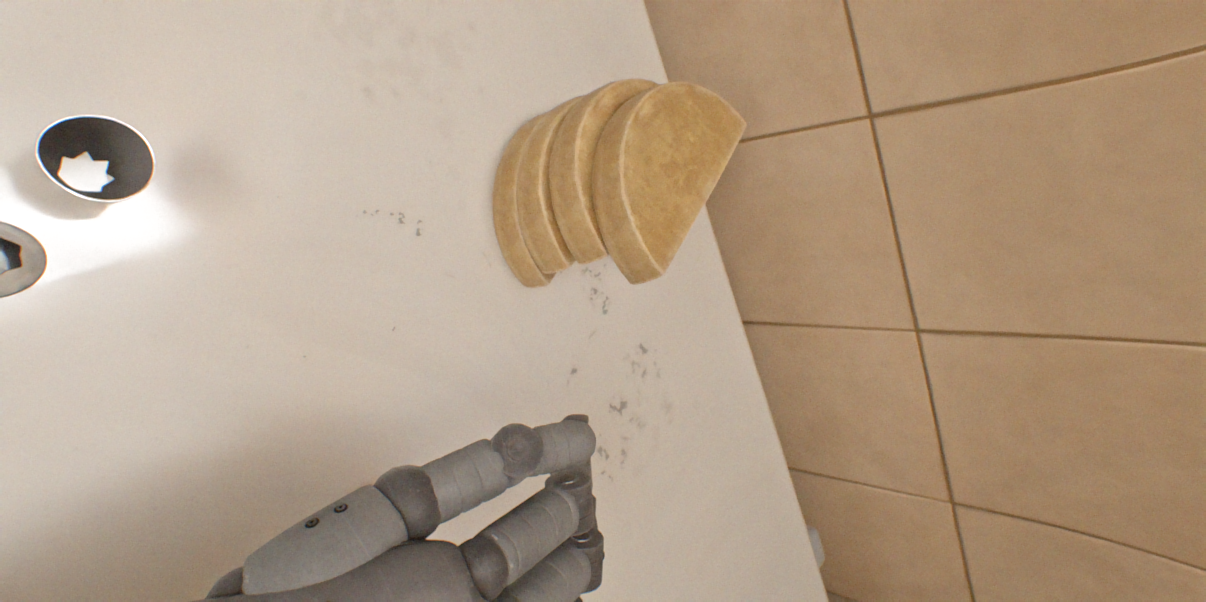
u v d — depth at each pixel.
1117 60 0.413
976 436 0.596
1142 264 0.454
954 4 0.452
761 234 0.647
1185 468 0.503
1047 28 0.426
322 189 0.343
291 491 0.330
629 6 0.508
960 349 0.568
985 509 0.629
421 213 0.383
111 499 0.280
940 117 0.492
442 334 0.391
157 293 0.291
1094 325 0.490
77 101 0.274
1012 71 0.448
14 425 0.262
